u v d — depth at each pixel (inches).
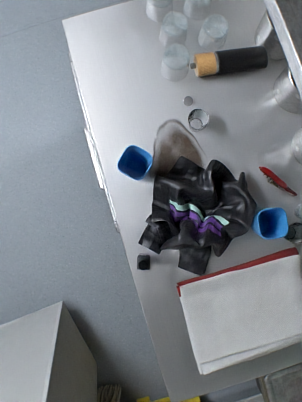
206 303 36.13
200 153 37.31
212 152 37.32
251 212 34.60
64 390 49.44
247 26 37.96
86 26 37.88
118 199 37.07
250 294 36.24
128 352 71.23
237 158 37.31
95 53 37.74
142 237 36.45
